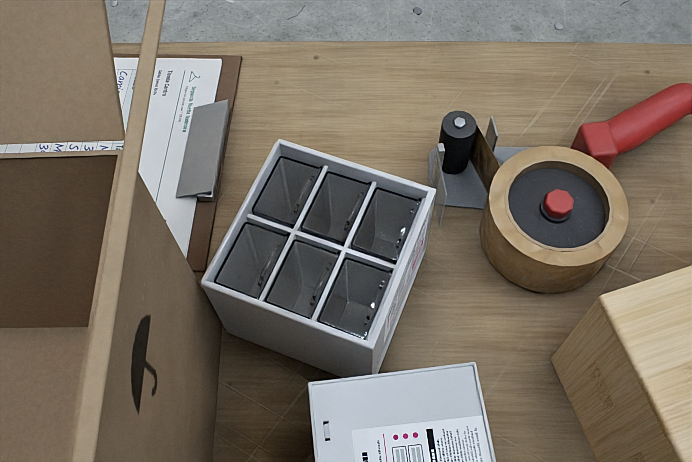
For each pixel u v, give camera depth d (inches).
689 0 74.44
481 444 14.31
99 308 5.07
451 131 21.04
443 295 20.95
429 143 23.61
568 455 18.60
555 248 19.14
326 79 25.08
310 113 24.37
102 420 10.82
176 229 22.13
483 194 22.50
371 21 74.12
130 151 5.75
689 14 73.45
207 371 18.47
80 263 16.41
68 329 20.45
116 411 11.46
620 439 16.41
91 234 15.06
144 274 13.20
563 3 74.64
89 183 13.15
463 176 22.85
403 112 24.27
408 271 19.23
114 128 12.08
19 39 11.46
